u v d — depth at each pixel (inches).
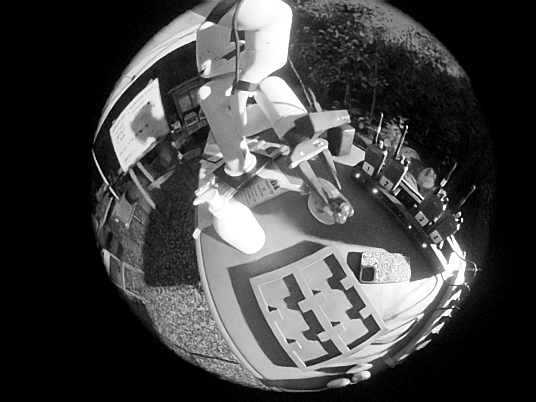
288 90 7.86
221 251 10.25
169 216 45.15
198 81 124.04
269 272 8.39
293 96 7.99
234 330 4.84
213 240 11.01
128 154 17.72
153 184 36.58
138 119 15.57
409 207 10.74
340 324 4.93
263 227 12.08
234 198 14.74
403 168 9.23
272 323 5.39
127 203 22.39
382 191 11.61
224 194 14.21
